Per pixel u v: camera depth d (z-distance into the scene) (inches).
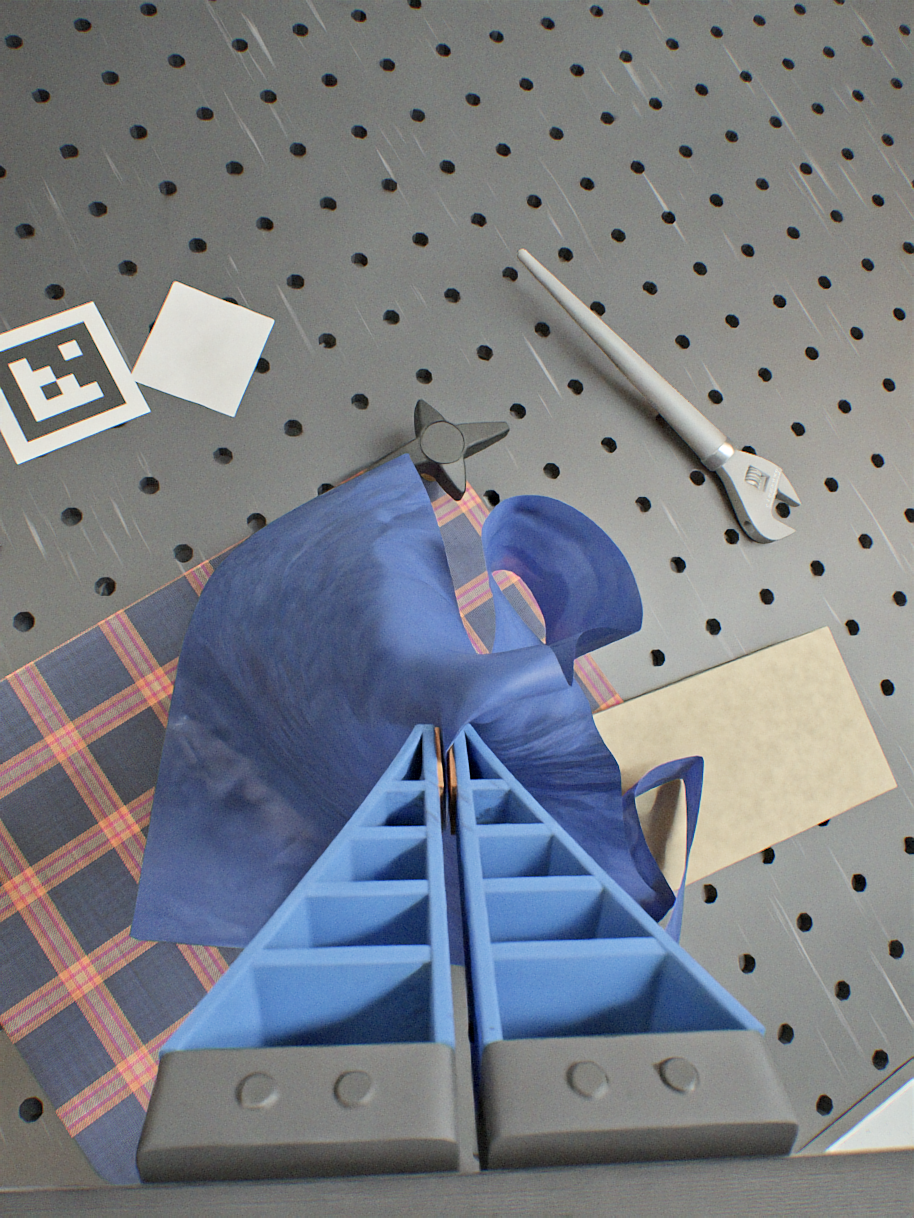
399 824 6.26
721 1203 3.30
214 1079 3.92
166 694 19.53
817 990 21.10
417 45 25.45
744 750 20.44
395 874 5.77
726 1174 3.42
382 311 23.07
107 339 21.29
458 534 21.92
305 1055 4.04
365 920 5.21
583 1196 3.32
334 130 24.13
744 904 21.24
